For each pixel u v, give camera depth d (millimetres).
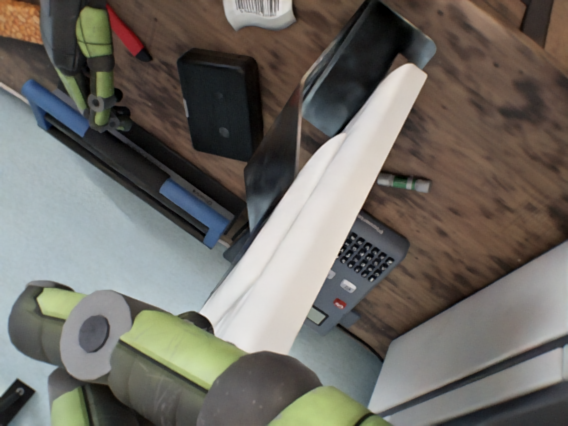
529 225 531
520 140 479
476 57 449
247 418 78
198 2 527
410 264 632
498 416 434
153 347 92
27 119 752
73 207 713
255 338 212
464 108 482
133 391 91
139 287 696
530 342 458
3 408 522
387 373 665
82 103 471
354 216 272
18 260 645
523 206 520
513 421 427
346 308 670
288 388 81
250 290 252
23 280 636
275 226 284
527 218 526
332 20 481
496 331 514
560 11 575
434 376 561
